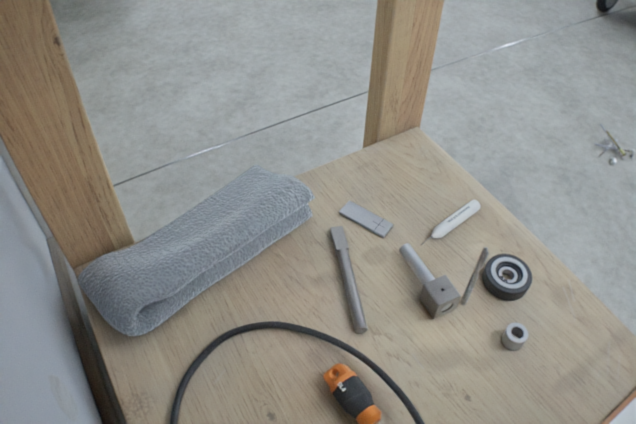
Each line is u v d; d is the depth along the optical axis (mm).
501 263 615
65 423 405
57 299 630
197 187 1017
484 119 1181
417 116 796
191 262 552
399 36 657
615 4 1665
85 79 1271
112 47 1376
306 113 1179
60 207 549
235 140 1113
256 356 547
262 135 1125
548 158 1097
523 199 1012
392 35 650
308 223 673
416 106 778
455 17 1517
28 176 500
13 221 548
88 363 605
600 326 573
